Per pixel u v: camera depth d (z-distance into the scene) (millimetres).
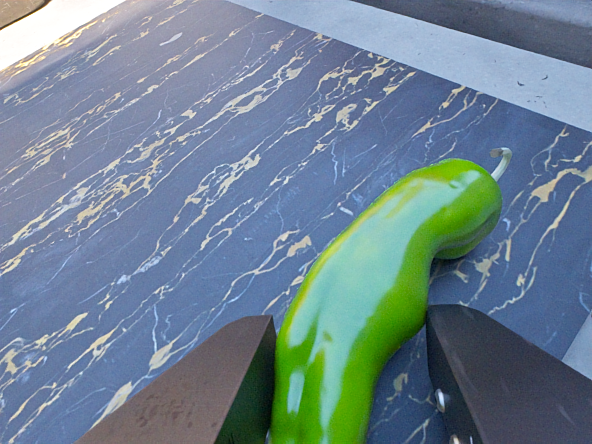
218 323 140
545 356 79
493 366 78
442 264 139
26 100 260
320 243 153
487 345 85
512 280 131
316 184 171
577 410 64
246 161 187
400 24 239
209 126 208
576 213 141
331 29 249
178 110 222
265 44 247
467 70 202
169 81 242
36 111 249
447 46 217
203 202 176
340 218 158
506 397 68
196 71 243
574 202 144
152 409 79
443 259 140
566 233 137
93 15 330
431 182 117
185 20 288
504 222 144
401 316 99
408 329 101
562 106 176
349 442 89
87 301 156
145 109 228
